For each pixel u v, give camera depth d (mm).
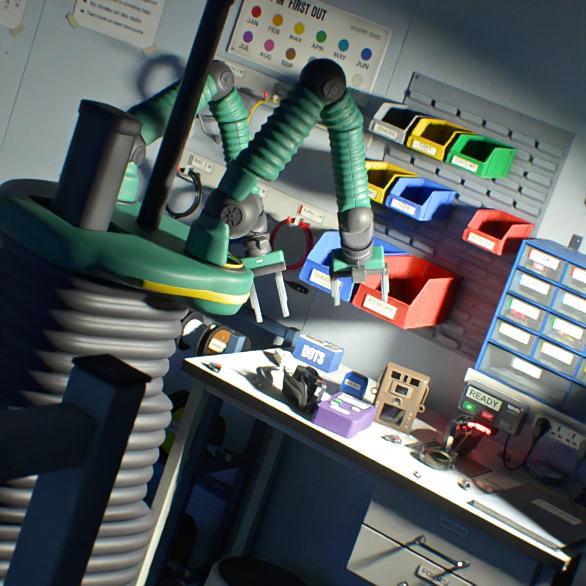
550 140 3707
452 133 3822
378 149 3941
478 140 3757
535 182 3725
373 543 3340
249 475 4120
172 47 4248
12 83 4535
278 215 4078
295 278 4074
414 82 3881
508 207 3766
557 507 3375
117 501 3260
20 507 3106
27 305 3013
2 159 4562
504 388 3589
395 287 3864
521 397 3569
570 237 3691
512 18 3749
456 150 3675
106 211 3046
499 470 3552
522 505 3305
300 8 4038
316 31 4016
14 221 3003
